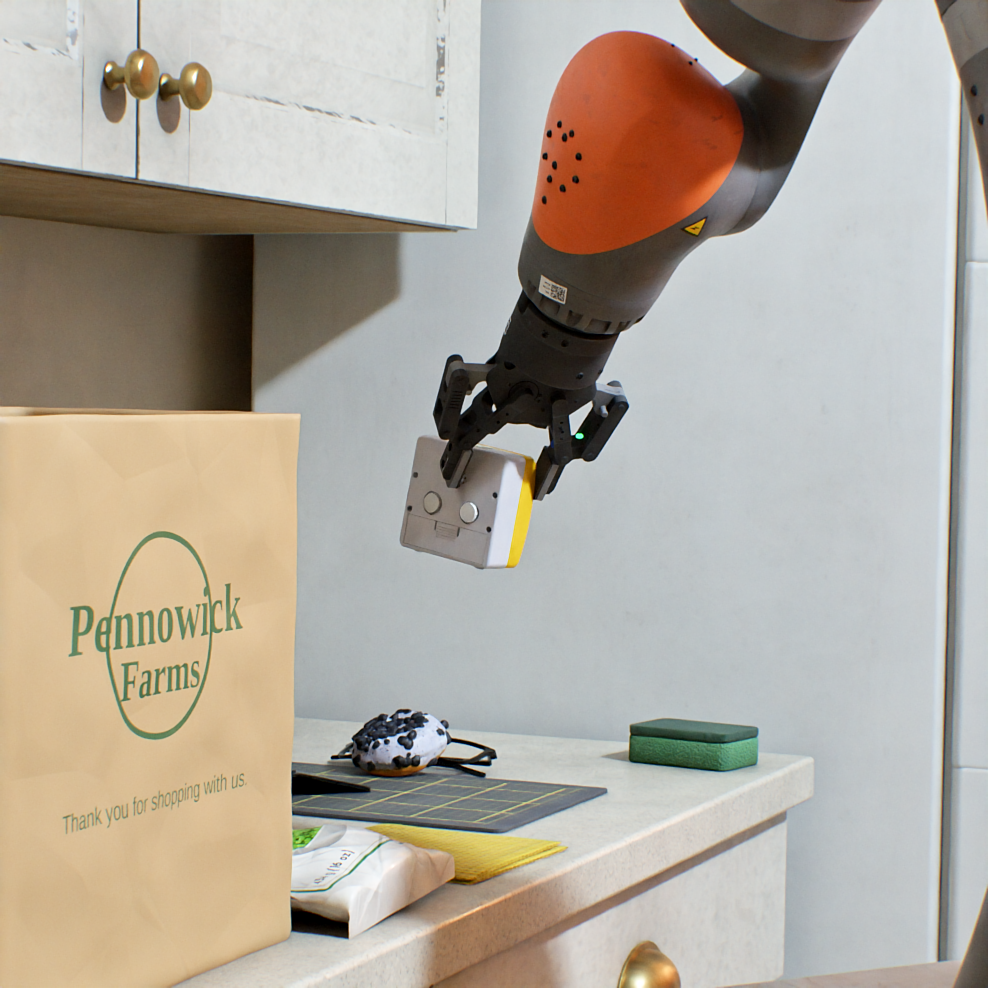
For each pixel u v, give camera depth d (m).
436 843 1.790
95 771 1.304
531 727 2.431
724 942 2.134
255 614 1.453
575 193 1.730
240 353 2.655
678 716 2.373
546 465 1.927
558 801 1.994
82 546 1.285
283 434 1.474
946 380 2.264
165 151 1.870
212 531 1.402
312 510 2.514
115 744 1.321
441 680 2.466
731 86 1.787
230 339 2.635
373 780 2.083
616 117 1.689
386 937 1.512
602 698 2.402
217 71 1.949
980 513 2.255
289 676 1.490
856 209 2.288
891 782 2.295
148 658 1.346
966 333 2.256
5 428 1.219
